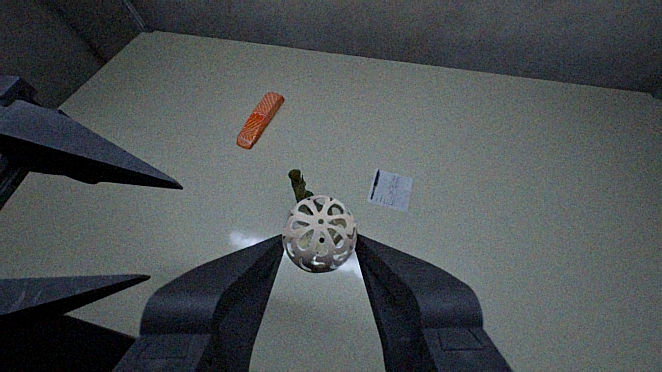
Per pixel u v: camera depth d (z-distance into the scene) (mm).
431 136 534
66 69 973
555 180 474
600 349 339
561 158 499
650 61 619
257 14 747
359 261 131
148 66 679
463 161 500
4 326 100
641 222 428
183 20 826
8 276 405
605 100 578
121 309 377
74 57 991
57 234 440
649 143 513
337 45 778
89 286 96
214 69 666
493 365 57
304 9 702
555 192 461
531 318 360
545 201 452
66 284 94
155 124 569
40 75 903
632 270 390
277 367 337
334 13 692
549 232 423
